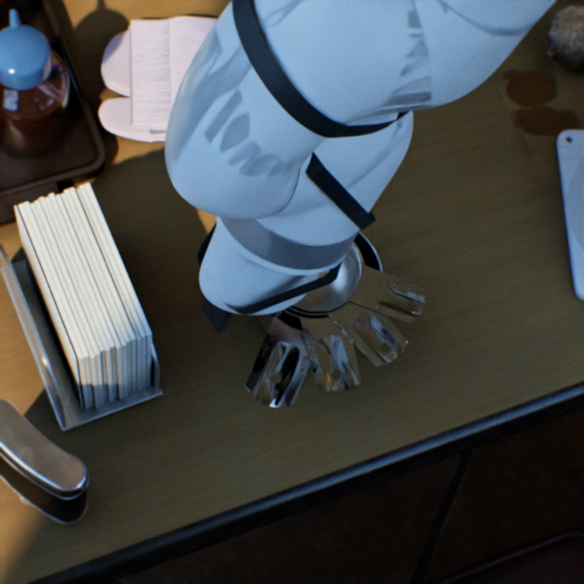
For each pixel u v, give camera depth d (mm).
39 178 908
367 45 548
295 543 1563
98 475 838
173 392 863
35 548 816
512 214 938
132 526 827
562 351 901
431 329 898
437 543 1579
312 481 850
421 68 566
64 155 916
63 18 964
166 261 898
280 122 578
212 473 845
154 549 825
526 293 915
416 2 553
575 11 970
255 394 812
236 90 588
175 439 852
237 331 884
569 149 956
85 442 845
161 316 883
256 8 567
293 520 1573
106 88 945
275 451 855
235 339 882
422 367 887
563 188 946
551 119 971
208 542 843
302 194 647
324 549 1563
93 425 850
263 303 731
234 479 845
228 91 594
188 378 868
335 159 642
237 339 882
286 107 567
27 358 863
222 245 714
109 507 831
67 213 801
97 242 796
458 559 1574
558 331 907
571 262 926
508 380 889
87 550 819
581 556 1145
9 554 814
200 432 855
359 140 644
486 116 967
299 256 695
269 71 562
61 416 824
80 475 735
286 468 851
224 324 763
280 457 854
